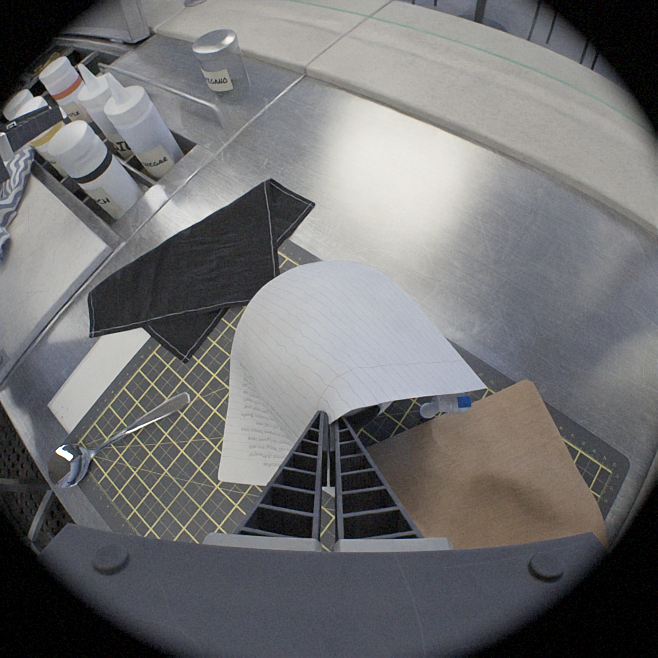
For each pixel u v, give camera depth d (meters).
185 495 0.300
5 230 0.447
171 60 0.600
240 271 0.383
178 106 0.531
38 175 0.521
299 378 0.186
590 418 0.284
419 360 0.208
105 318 0.385
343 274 0.286
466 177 0.403
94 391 0.354
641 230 0.347
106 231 0.443
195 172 0.463
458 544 0.256
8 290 0.409
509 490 0.258
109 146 0.536
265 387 0.230
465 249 0.365
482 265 0.356
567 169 0.374
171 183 0.460
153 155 0.457
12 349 0.372
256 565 0.051
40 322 0.386
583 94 0.422
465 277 0.353
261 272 0.379
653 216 0.336
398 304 0.265
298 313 0.239
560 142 0.391
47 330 0.397
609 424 0.279
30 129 0.301
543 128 0.402
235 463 0.305
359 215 0.399
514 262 0.352
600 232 0.353
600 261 0.340
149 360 0.357
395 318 0.245
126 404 0.341
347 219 0.399
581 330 0.316
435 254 0.367
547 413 0.287
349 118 0.466
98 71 0.857
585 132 0.394
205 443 0.317
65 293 0.397
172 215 0.437
